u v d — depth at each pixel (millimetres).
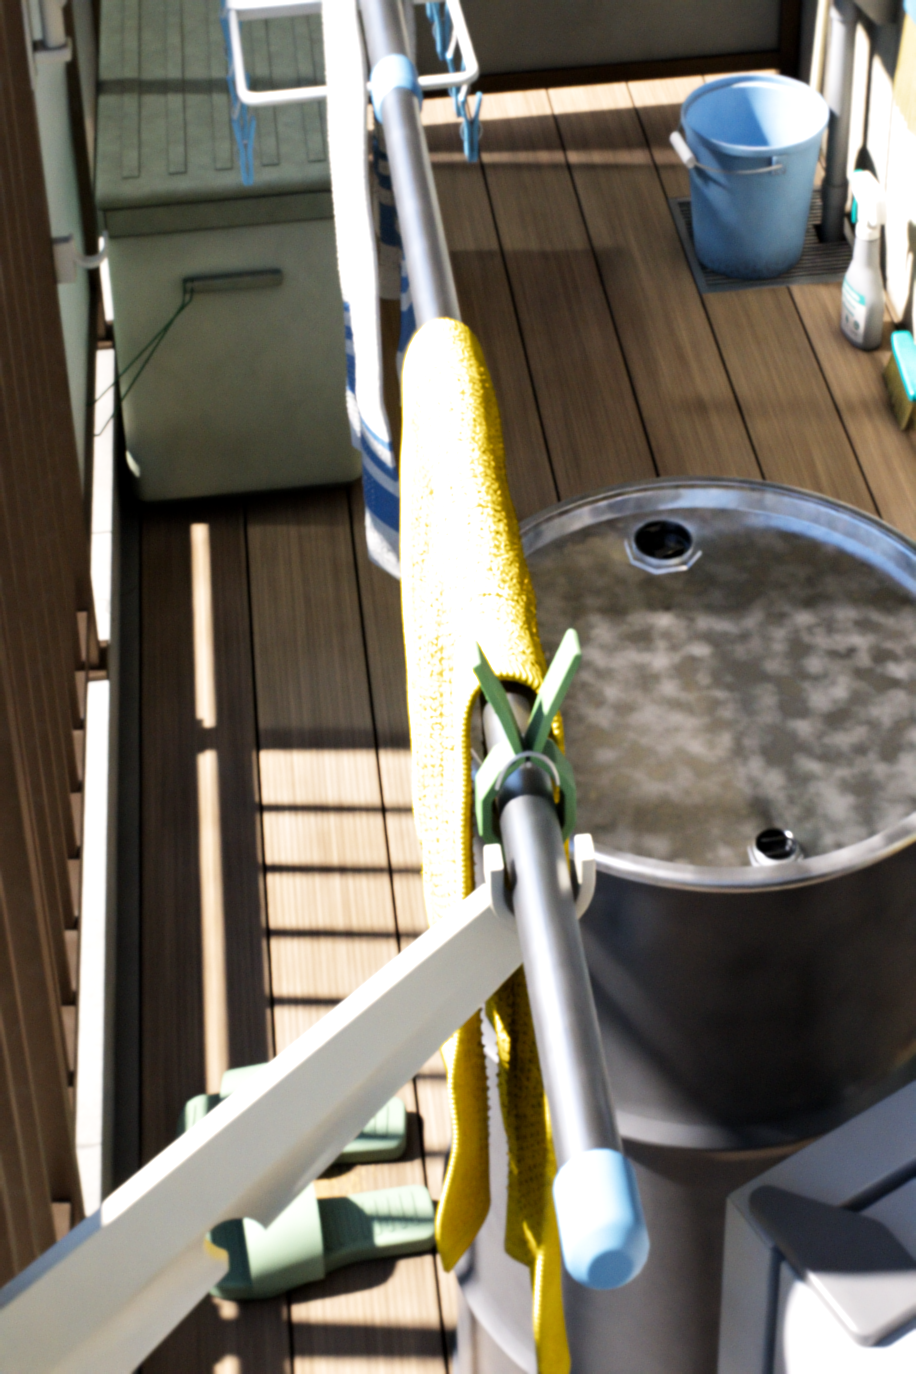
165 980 2731
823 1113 1840
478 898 1024
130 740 3052
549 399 3624
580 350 3727
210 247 3202
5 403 2206
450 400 1267
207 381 3303
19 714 2138
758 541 2040
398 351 1874
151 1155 2538
